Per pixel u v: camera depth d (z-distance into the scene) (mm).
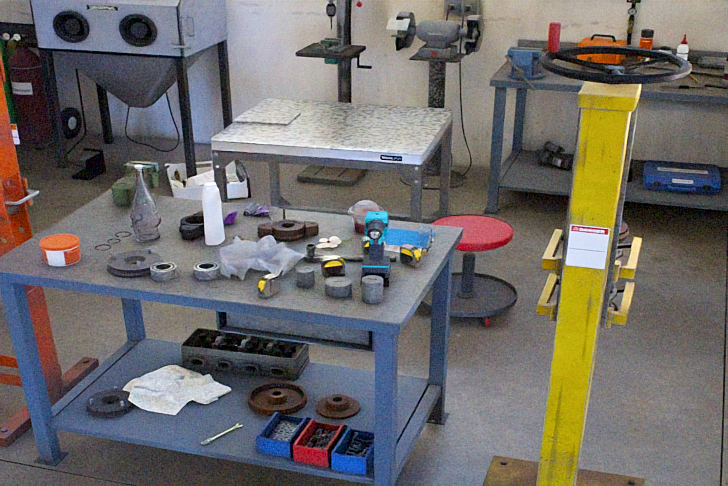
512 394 3781
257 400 3410
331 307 2726
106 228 3236
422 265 2981
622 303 2641
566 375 2610
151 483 3265
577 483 3259
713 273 4784
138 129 6706
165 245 3111
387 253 3061
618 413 3662
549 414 2690
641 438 3515
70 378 3785
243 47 6188
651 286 4650
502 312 4402
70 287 2895
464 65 5868
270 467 3351
